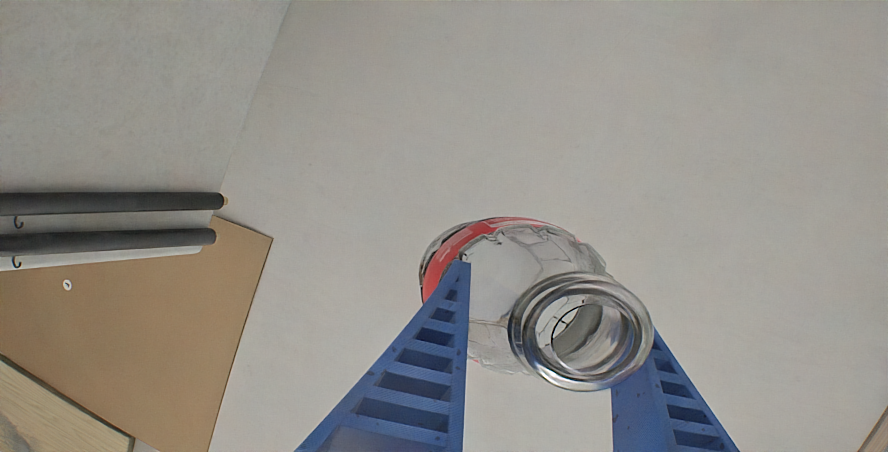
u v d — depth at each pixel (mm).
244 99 566
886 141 556
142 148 489
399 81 746
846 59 565
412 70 739
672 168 639
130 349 914
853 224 574
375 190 766
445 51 723
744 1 598
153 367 905
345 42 771
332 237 791
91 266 918
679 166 636
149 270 885
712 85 618
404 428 106
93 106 429
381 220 765
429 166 738
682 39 625
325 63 783
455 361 123
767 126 600
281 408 840
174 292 877
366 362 784
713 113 620
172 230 547
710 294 631
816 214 588
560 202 684
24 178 402
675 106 633
